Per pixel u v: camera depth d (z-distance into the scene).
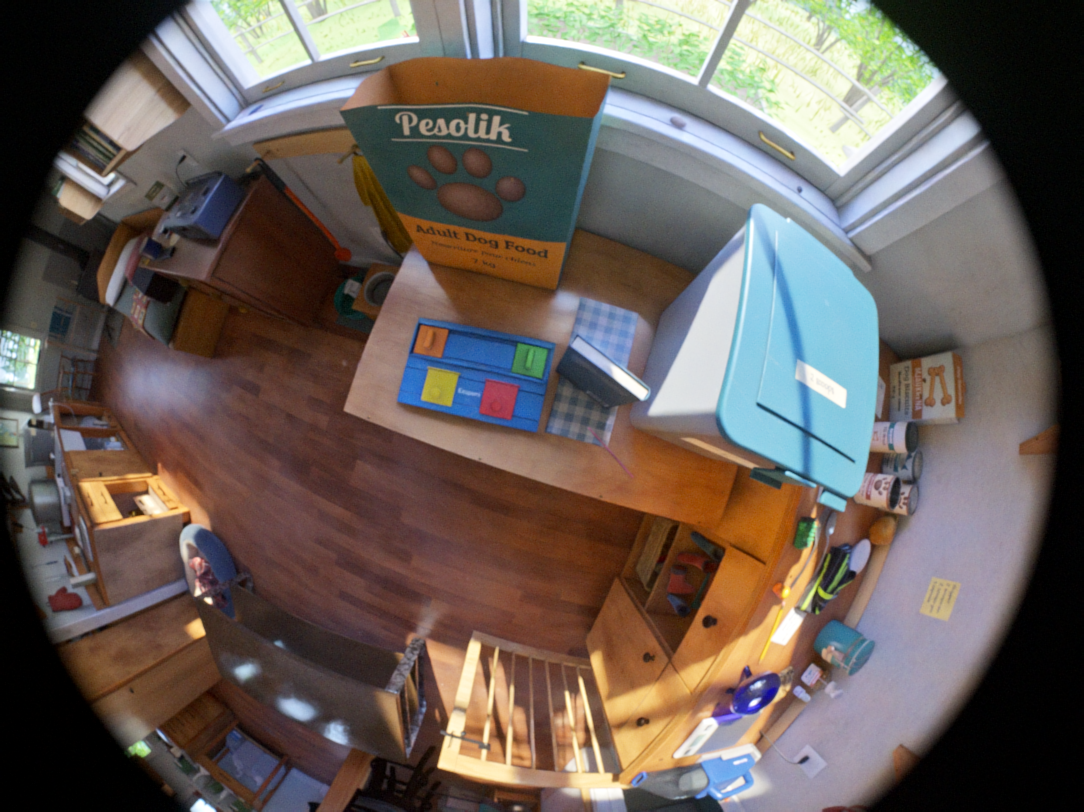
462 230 0.498
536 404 0.618
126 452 1.073
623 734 0.551
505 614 1.226
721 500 0.635
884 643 0.255
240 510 1.239
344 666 1.030
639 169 0.446
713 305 0.382
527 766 1.123
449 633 1.214
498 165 0.319
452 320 0.660
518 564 1.246
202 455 1.256
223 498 1.241
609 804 0.660
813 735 0.250
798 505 0.444
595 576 1.243
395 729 0.749
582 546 1.254
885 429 0.397
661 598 0.881
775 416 0.270
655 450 0.643
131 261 0.820
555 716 1.171
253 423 1.277
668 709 0.484
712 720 0.389
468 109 0.232
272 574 1.215
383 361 0.652
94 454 0.722
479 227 0.476
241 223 0.620
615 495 0.635
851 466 0.266
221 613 0.790
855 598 0.419
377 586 1.227
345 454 1.273
